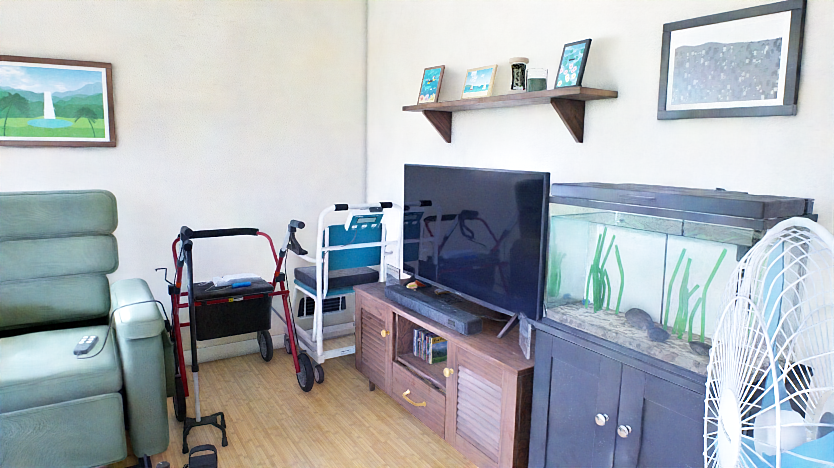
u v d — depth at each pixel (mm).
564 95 1772
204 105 2864
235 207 3031
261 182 3094
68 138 2524
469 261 2216
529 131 2184
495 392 1791
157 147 2764
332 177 3337
